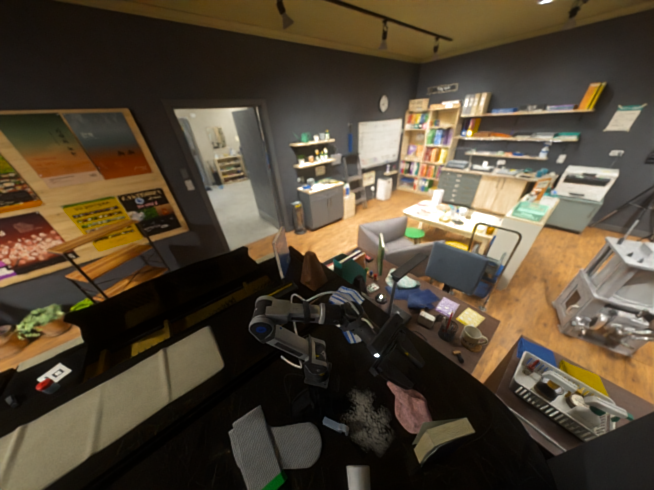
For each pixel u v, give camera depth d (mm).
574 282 1937
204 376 762
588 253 2860
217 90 2424
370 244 2193
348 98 3618
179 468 576
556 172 3528
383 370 491
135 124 2091
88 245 2215
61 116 1793
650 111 2683
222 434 634
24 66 1612
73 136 1871
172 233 2674
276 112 2941
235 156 7096
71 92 1793
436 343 1125
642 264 1418
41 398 785
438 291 1449
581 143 3207
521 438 590
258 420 647
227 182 7283
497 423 620
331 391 718
